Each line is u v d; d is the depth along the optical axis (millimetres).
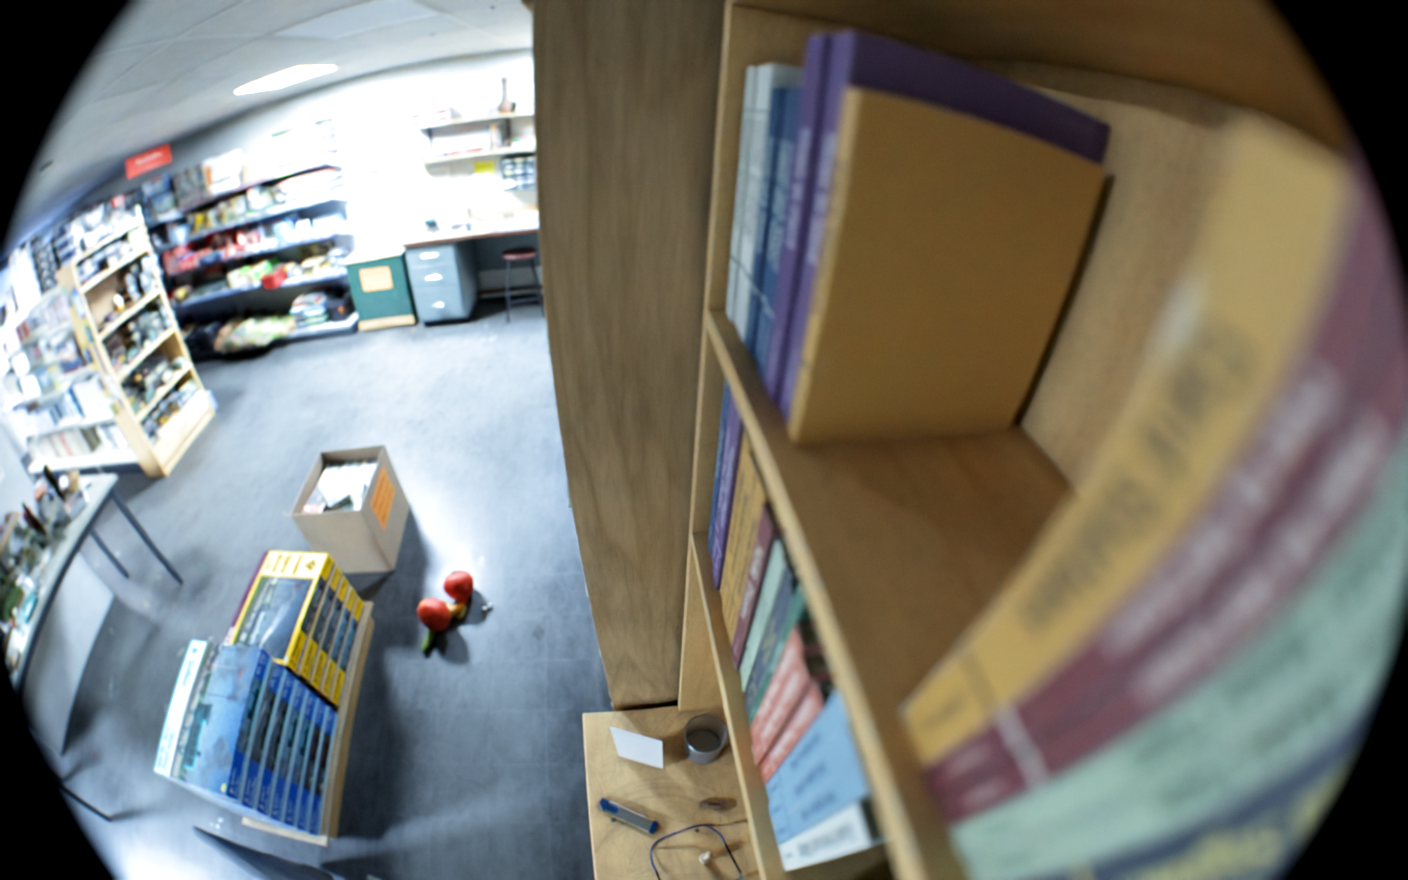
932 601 210
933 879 116
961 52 288
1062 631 95
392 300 3941
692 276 455
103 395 1803
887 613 205
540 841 1306
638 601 777
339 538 1909
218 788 715
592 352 489
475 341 3918
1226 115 118
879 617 204
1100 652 82
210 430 2791
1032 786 97
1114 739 74
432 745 1513
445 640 1879
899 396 284
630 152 371
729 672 482
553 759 1554
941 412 299
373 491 1998
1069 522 95
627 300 460
